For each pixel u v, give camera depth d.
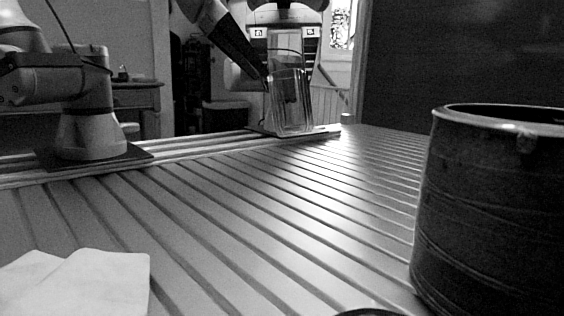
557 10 0.846
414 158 0.850
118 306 0.281
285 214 0.510
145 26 2.235
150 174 0.666
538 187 0.231
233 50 0.557
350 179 0.677
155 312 0.304
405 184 0.659
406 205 0.569
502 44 0.943
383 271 0.378
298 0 0.767
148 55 2.288
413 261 0.342
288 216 0.504
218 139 0.894
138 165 0.697
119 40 2.159
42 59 0.527
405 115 1.191
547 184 0.228
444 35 1.055
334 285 0.350
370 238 0.448
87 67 0.616
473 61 1.004
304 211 0.524
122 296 0.293
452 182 0.275
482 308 0.269
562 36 0.846
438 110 0.306
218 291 0.335
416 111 1.159
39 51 0.531
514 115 0.360
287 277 0.360
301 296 0.332
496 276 0.257
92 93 0.644
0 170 0.611
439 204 0.290
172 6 4.556
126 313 0.278
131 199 0.545
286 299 0.327
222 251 0.405
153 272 0.361
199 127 4.406
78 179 0.625
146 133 2.397
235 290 0.337
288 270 0.375
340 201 0.571
